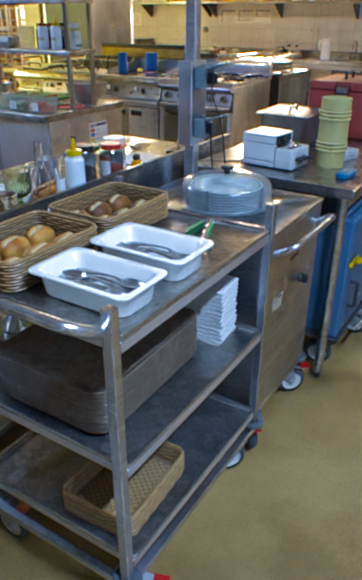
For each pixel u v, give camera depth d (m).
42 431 1.312
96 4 6.870
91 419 1.243
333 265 2.163
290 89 5.963
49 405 1.304
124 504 1.205
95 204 1.589
